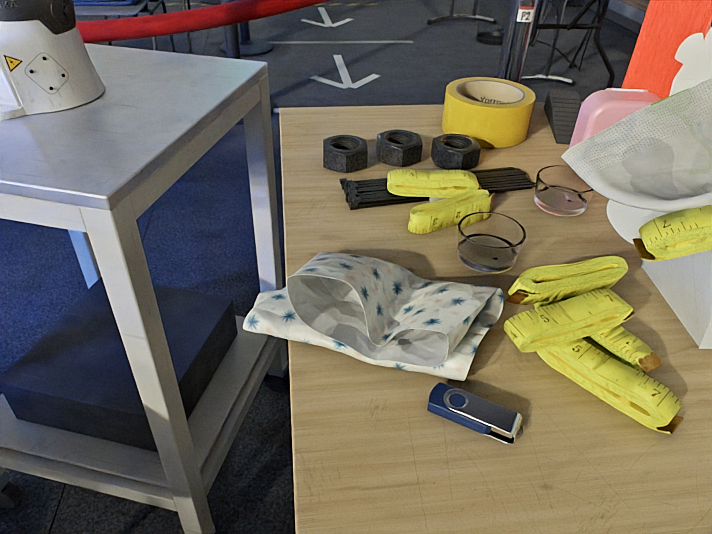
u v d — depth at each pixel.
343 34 3.893
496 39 3.862
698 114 0.393
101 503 1.099
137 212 0.592
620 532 0.280
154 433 0.774
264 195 0.988
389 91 3.004
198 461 0.933
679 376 0.366
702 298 0.368
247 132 0.920
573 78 3.257
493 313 0.389
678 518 0.287
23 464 0.938
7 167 0.575
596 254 0.475
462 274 0.448
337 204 0.530
